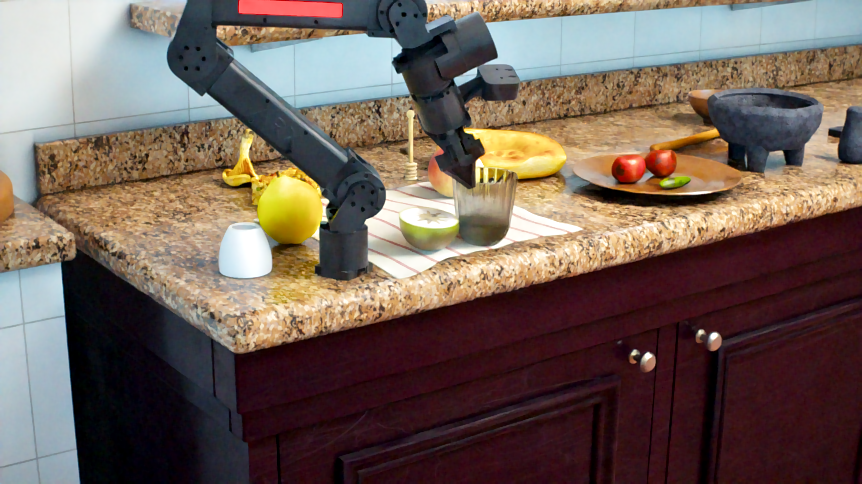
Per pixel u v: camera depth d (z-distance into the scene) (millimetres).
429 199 2000
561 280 1817
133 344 1831
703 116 2551
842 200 2122
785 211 2037
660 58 2759
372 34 1564
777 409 2233
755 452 2225
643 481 2064
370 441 1716
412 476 1774
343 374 1634
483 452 1841
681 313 2003
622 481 2033
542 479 1925
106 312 1862
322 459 1677
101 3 2014
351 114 2309
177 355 1675
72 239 1749
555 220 1899
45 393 1797
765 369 2184
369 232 1831
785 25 2976
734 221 1969
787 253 2106
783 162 2267
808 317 2203
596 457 1974
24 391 1777
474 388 1802
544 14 2166
